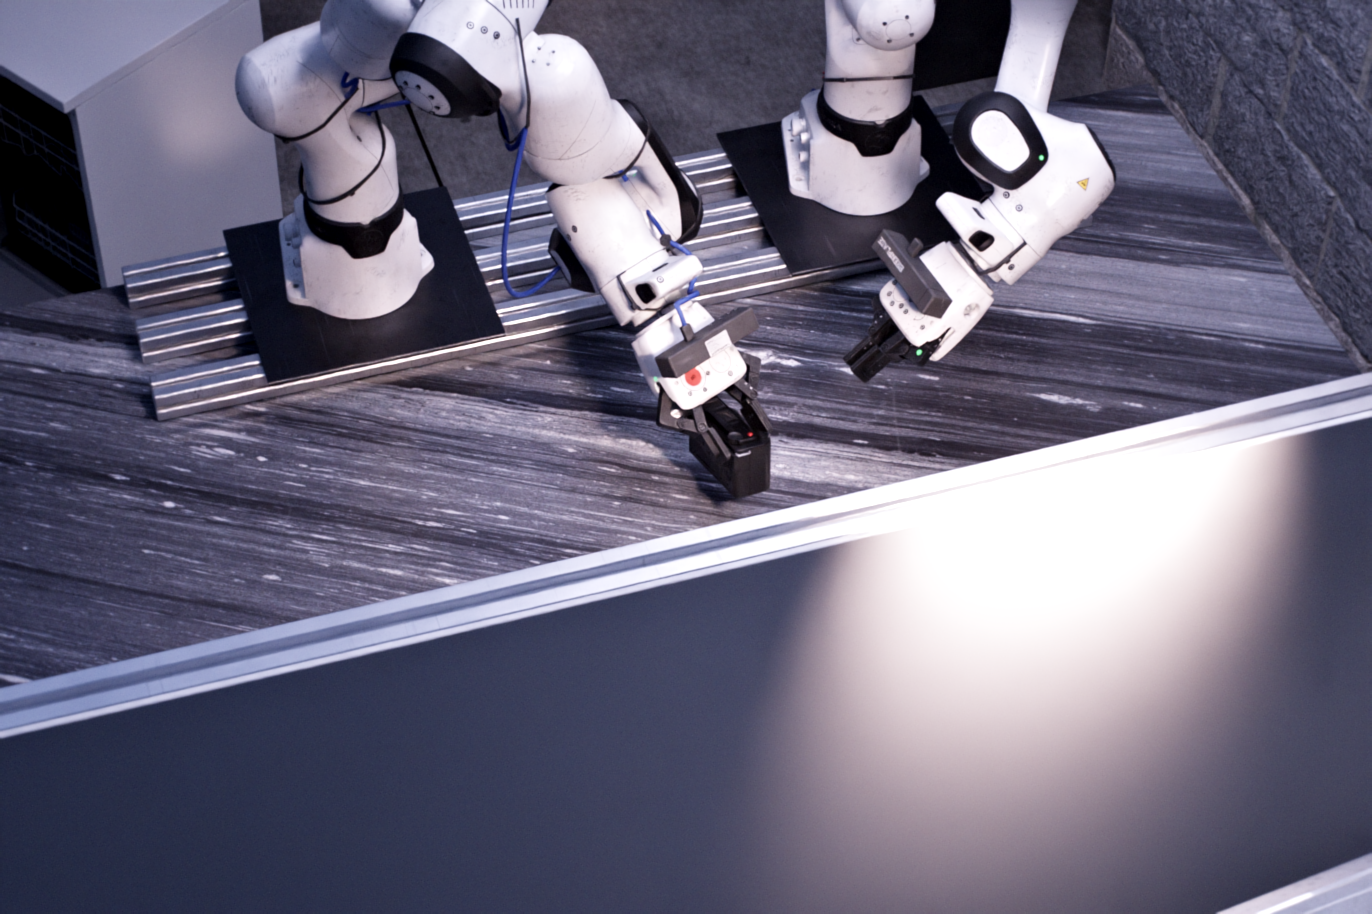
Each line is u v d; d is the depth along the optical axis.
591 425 3.048
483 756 1.956
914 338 2.781
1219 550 2.079
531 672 1.904
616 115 2.741
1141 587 2.079
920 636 2.028
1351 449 2.042
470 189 4.668
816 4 5.094
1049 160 2.742
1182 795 2.330
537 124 2.652
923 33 3.005
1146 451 1.986
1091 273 3.257
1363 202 4.067
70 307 3.181
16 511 2.933
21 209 4.247
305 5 5.067
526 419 3.054
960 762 2.171
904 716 2.097
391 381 3.096
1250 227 3.328
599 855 2.096
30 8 4.020
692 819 2.103
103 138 3.958
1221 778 2.332
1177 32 4.568
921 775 2.166
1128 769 2.268
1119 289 3.236
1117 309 3.210
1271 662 2.223
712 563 1.897
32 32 3.974
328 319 3.104
